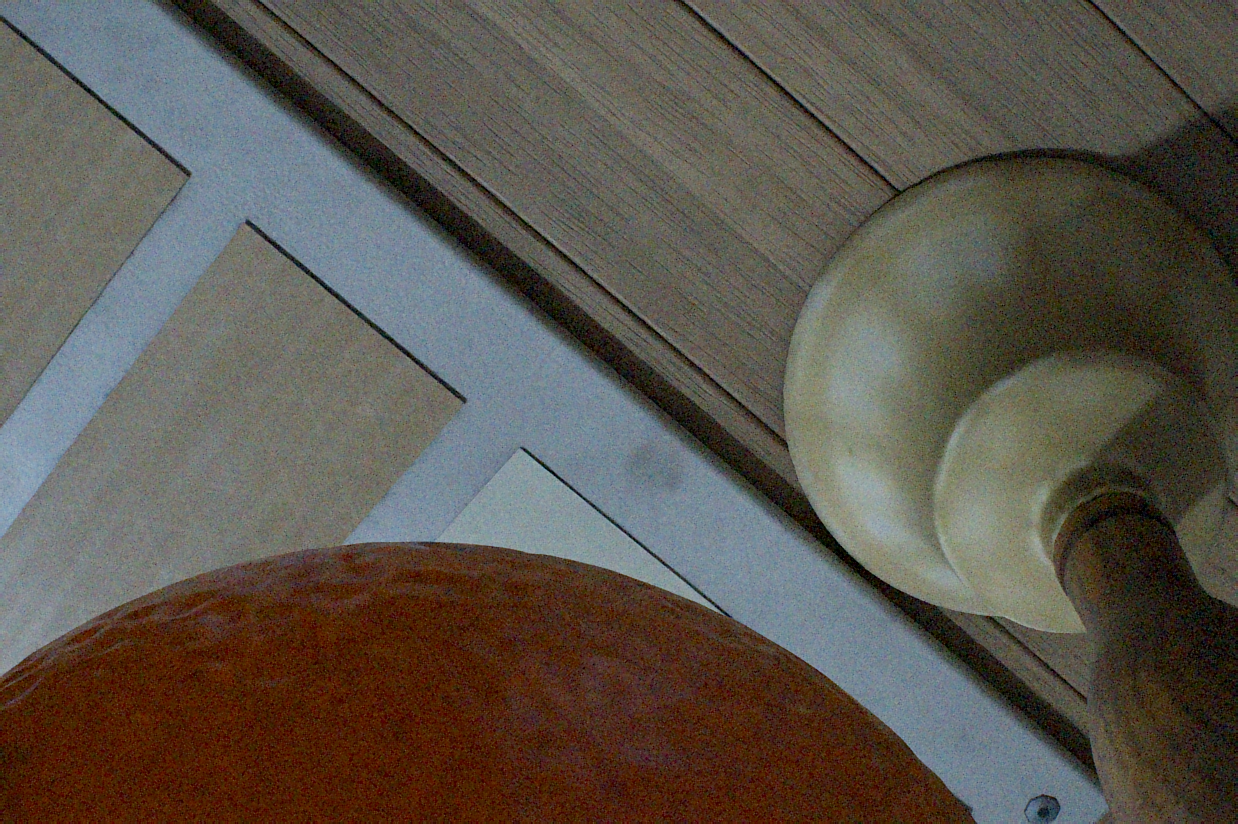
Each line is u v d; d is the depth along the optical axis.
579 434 0.296
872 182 0.286
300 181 0.284
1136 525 0.216
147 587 0.308
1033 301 0.258
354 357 0.292
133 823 0.052
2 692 0.064
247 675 0.059
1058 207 0.275
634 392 0.294
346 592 0.065
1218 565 0.304
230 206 0.286
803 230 0.289
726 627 0.070
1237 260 0.286
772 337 0.295
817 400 0.288
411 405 0.295
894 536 0.287
